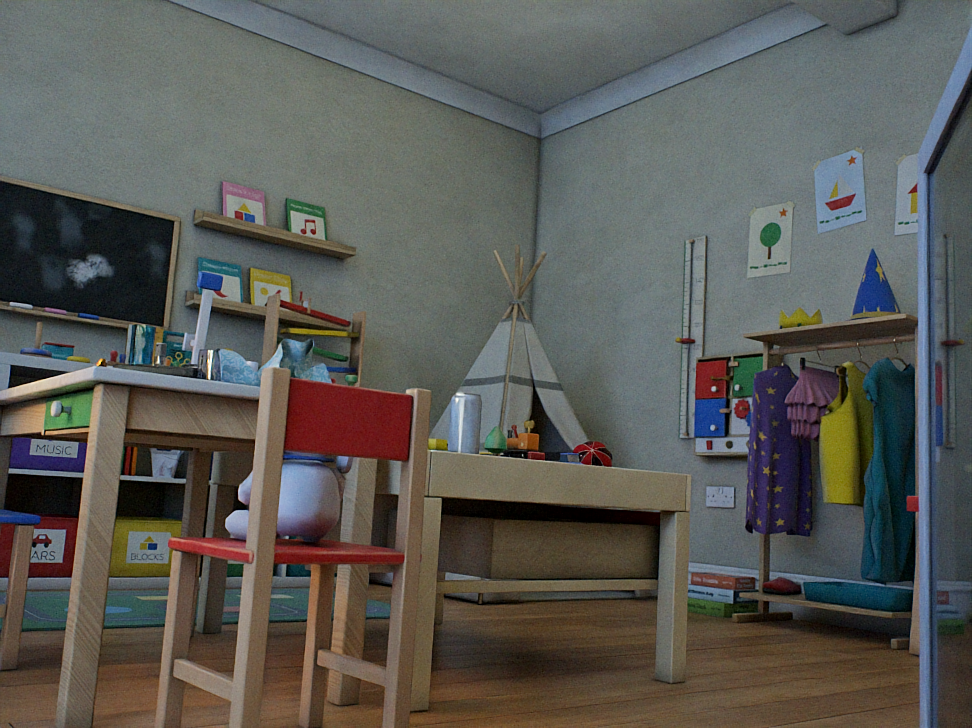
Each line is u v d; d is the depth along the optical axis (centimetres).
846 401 316.8
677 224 434.9
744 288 400.0
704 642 279.6
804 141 385.8
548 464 191.2
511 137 510.0
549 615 324.5
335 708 166.7
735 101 417.3
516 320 421.9
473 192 491.0
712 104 427.6
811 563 358.3
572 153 500.5
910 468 315.4
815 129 382.4
